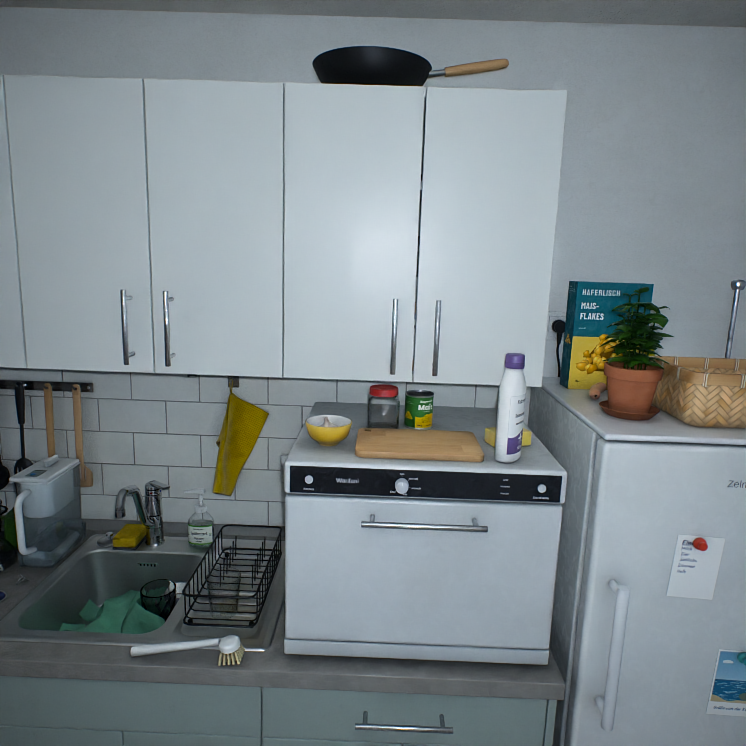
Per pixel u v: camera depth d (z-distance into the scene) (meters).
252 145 1.255
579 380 1.478
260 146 1.255
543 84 1.528
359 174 1.262
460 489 1.128
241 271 1.306
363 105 1.236
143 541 1.691
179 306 1.324
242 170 1.266
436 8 1.437
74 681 1.228
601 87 1.527
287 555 1.166
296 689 1.221
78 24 1.524
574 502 1.245
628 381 1.182
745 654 1.155
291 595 1.182
